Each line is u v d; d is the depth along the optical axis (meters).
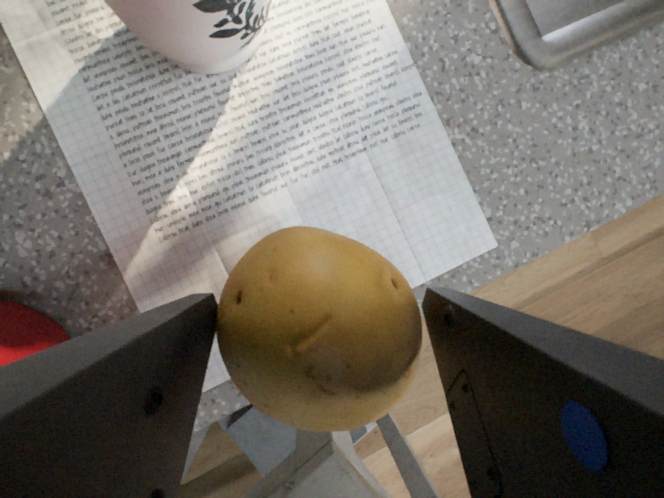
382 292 0.090
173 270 0.167
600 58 0.192
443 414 1.109
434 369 1.110
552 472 0.050
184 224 0.168
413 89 0.181
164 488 0.072
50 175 0.164
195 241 0.168
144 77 0.168
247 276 0.090
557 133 0.189
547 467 0.051
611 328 1.172
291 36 0.175
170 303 0.093
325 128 0.176
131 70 0.168
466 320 0.079
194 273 0.168
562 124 0.189
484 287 1.134
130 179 0.166
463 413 0.082
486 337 0.070
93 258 0.164
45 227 0.163
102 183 0.165
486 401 0.070
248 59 0.173
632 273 1.186
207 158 0.170
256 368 0.088
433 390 1.108
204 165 0.170
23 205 0.162
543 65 0.188
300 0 0.176
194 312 0.091
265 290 0.085
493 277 0.183
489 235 0.182
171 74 0.169
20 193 0.162
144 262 0.166
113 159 0.166
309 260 0.086
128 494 0.059
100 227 0.164
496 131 0.185
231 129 0.171
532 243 0.186
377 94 0.179
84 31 0.166
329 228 0.175
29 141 0.163
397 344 0.091
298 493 0.252
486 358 0.070
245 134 0.172
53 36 0.165
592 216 0.189
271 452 0.743
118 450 0.056
